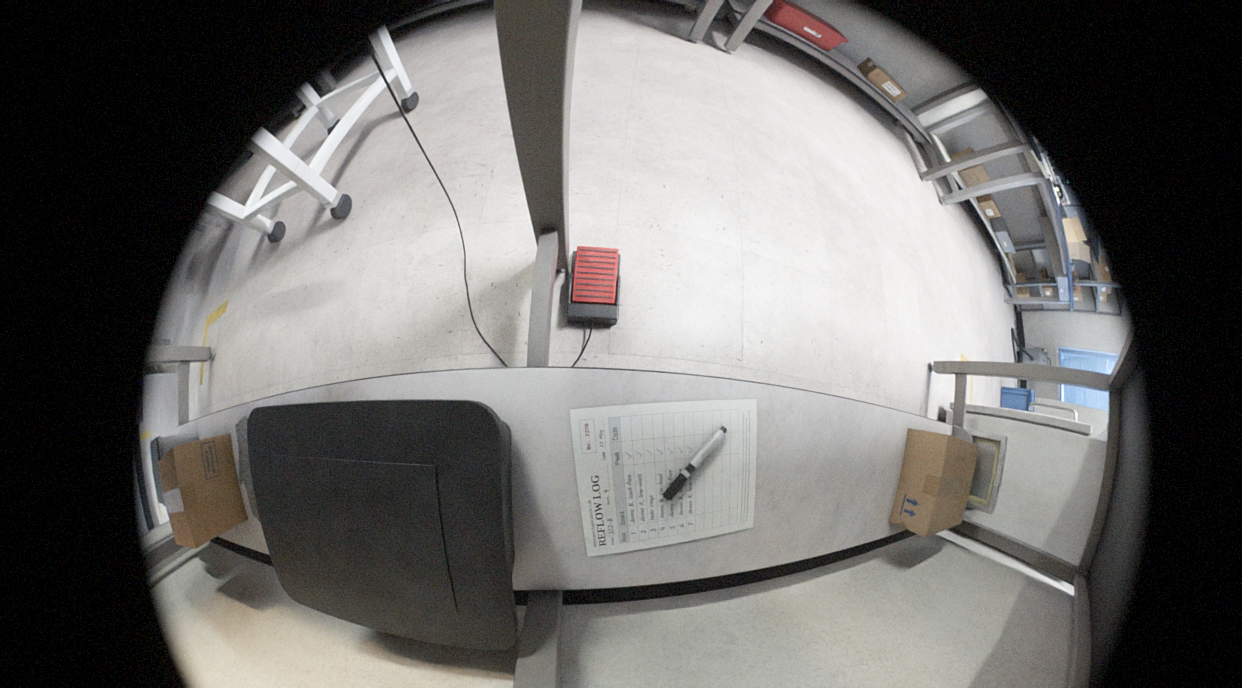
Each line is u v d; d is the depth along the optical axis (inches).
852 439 19.37
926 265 28.05
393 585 8.43
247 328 9.75
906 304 28.03
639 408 15.21
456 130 12.40
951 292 31.03
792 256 23.08
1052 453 12.68
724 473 17.13
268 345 12.03
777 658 15.57
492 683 12.62
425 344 18.17
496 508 8.93
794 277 23.62
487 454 8.52
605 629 18.80
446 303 17.85
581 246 17.72
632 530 16.60
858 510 21.26
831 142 20.04
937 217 27.23
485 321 19.03
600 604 21.62
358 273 14.51
